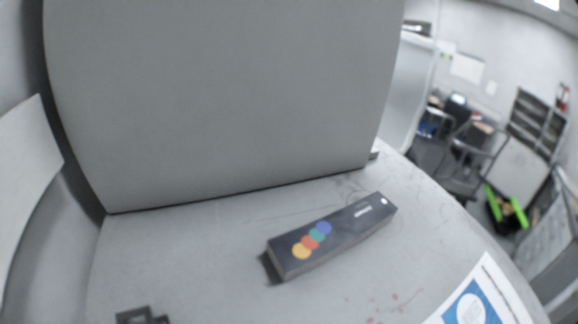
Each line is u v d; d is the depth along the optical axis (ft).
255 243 0.769
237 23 0.542
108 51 0.414
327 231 0.732
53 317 0.213
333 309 0.544
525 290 0.313
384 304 0.539
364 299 0.566
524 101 3.611
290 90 0.762
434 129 7.940
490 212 4.251
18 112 0.205
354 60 0.771
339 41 0.696
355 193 1.058
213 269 0.650
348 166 1.183
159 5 0.407
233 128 0.772
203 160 0.804
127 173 0.689
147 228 0.754
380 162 1.349
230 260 0.692
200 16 0.485
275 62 0.673
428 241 0.762
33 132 0.294
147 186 0.764
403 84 2.917
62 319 0.255
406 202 1.001
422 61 2.513
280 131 0.861
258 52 0.629
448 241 0.744
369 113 0.989
